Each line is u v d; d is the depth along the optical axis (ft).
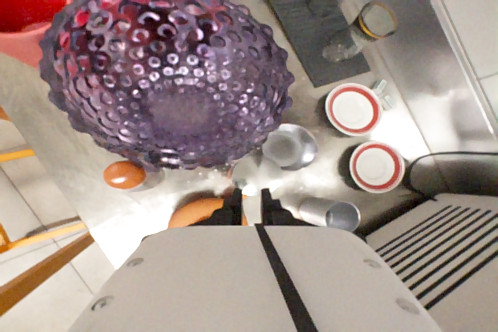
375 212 1.297
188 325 0.171
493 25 0.972
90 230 0.899
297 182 1.168
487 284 0.693
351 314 0.181
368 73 1.341
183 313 0.182
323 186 1.210
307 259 0.254
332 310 0.184
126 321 0.179
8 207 3.164
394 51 1.305
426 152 1.436
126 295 0.208
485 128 1.140
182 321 0.175
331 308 0.186
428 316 0.191
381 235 1.141
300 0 1.200
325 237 0.310
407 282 0.805
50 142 0.879
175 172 1.002
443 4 1.073
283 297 0.177
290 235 0.314
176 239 0.308
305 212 1.098
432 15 1.079
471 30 1.036
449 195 1.289
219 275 0.226
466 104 1.153
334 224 1.090
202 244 0.290
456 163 1.349
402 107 1.401
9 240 2.858
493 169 1.206
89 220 0.900
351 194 1.257
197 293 0.202
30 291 1.124
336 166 1.241
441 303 0.686
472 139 1.213
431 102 1.285
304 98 1.209
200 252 0.270
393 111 1.379
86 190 0.903
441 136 1.338
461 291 0.701
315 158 1.093
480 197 1.161
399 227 1.154
